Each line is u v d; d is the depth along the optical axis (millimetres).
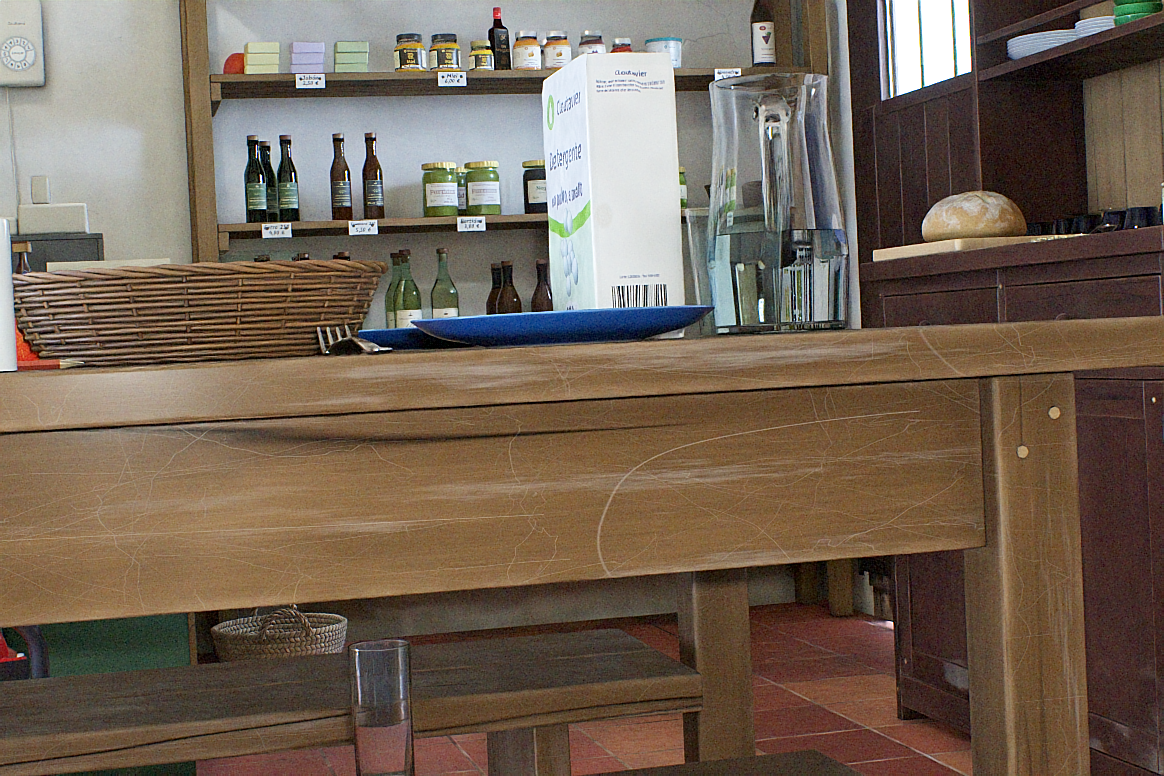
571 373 1089
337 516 1121
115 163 4719
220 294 1345
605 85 1347
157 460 1094
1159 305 2623
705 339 1111
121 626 3275
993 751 1233
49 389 1017
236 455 1105
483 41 4671
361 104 4873
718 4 5111
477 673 1771
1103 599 2829
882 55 4547
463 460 1139
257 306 1359
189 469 1099
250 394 1044
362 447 1124
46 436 1079
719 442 1180
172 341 1347
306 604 4851
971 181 4111
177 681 1806
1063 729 1220
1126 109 3500
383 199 4631
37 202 3856
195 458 1100
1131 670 2761
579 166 1372
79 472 1083
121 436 1089
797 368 1124
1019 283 3020
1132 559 2742
